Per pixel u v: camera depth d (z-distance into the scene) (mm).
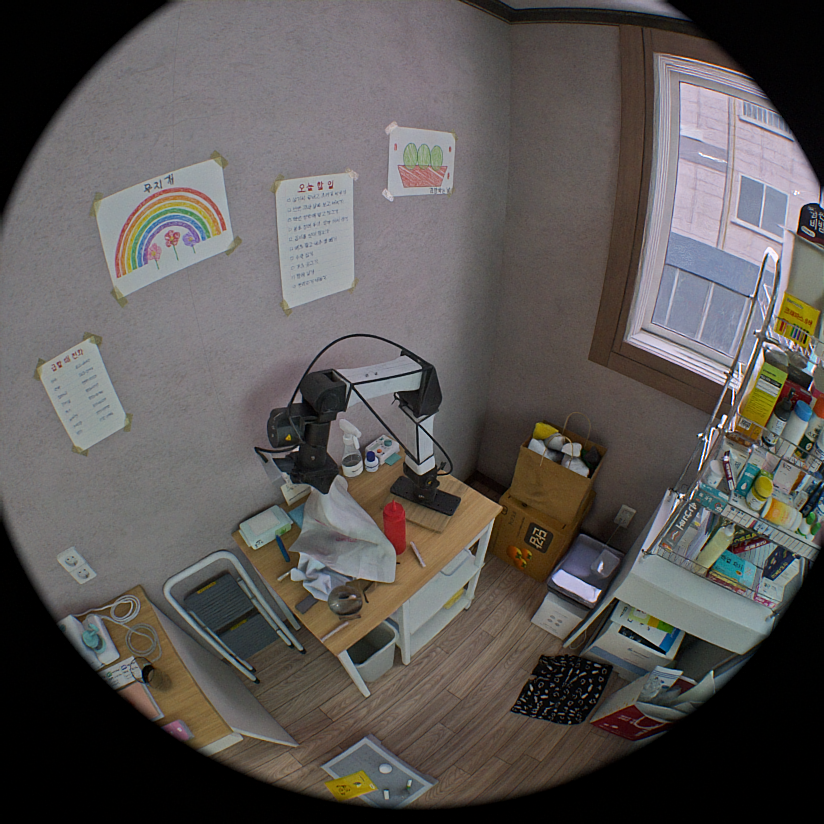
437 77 917
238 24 488
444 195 1142
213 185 643
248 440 945
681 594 787
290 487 1089
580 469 1316
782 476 633
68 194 419
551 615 1295
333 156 818
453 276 1328
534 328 1542
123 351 623
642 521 1468
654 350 1246
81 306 521
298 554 952
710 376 1094
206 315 747
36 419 487
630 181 1023
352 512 954
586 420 1523
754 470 662
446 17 822
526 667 1217
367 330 1126
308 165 783
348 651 1296
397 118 895
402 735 970
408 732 982
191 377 767
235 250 743
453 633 1386
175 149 549
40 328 459
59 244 443
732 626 656
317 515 908
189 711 494
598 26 809
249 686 1083
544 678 1133
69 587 578
